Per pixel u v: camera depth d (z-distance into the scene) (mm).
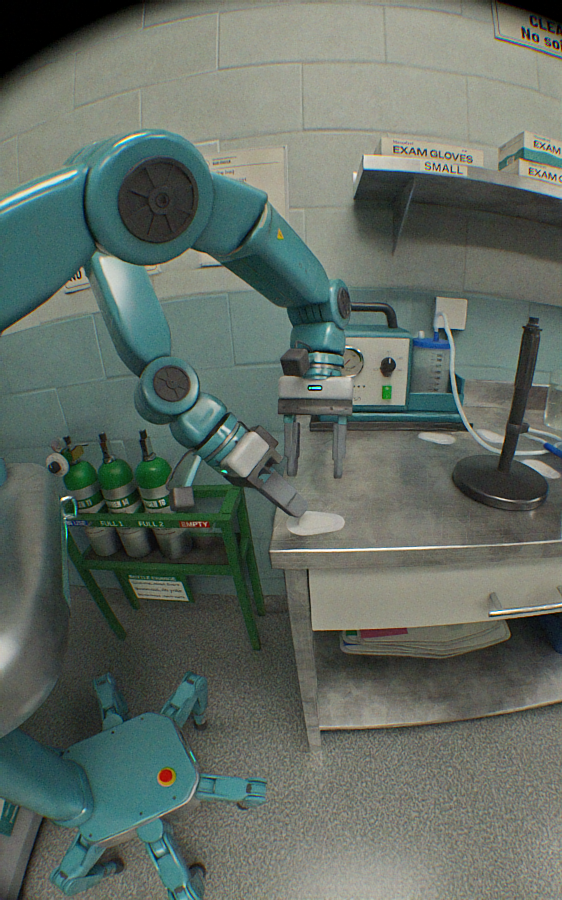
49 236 137
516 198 532
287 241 289
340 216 703
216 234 225
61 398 934
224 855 661
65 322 809
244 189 214
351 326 761
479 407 947
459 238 722
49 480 443
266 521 1192
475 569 477
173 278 773
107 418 978
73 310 793
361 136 590
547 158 472
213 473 1090
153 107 516
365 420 783
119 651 1233
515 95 489
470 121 548
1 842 487
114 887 529
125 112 512
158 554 1103
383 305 712
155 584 1087
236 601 1412
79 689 1064
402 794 816
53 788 468
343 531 476
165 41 405
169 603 1432
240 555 1110
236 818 756
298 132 585
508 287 781
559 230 682
